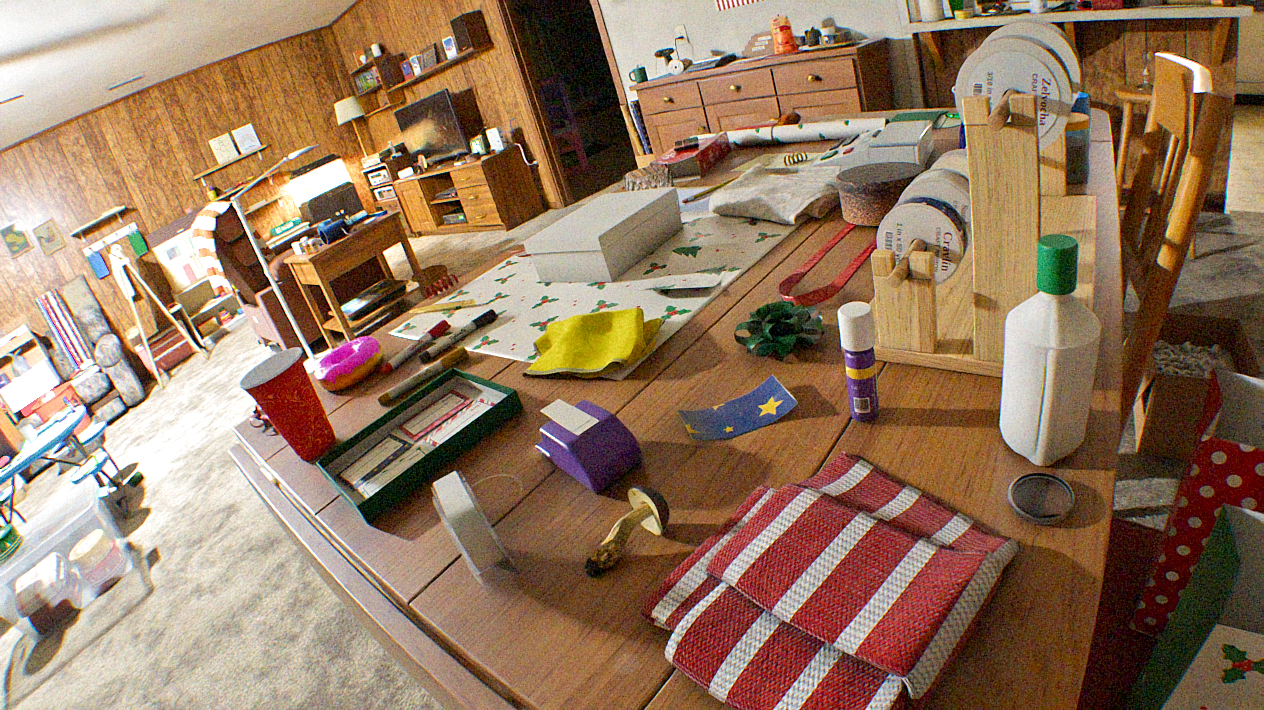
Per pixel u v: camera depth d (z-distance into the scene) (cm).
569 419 46.0
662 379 55.5
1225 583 26.4
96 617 162.3
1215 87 176.6
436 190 510.5
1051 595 26.1
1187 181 44.1
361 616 56.2
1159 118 64.9
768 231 81.8
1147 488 107.7
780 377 50.6
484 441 54.3
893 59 263.3
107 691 129.3
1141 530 54.3
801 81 256.1
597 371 57.9
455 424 57.7
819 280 64.6
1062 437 32.0
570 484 45.7
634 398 54.3
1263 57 296.4
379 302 323.2
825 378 48.7
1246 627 30.1
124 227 416.8
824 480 37.7
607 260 78.8
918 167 72.4
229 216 292.7
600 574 37.0
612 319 64.3
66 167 368.2
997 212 35.8
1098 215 61.1
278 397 55.6
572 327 62.8
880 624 25.2
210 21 338.1
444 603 37.7
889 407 43.2
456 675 35.1
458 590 38.5
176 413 332.3
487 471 50.0
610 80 784.6
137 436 319.6
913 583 26.9
